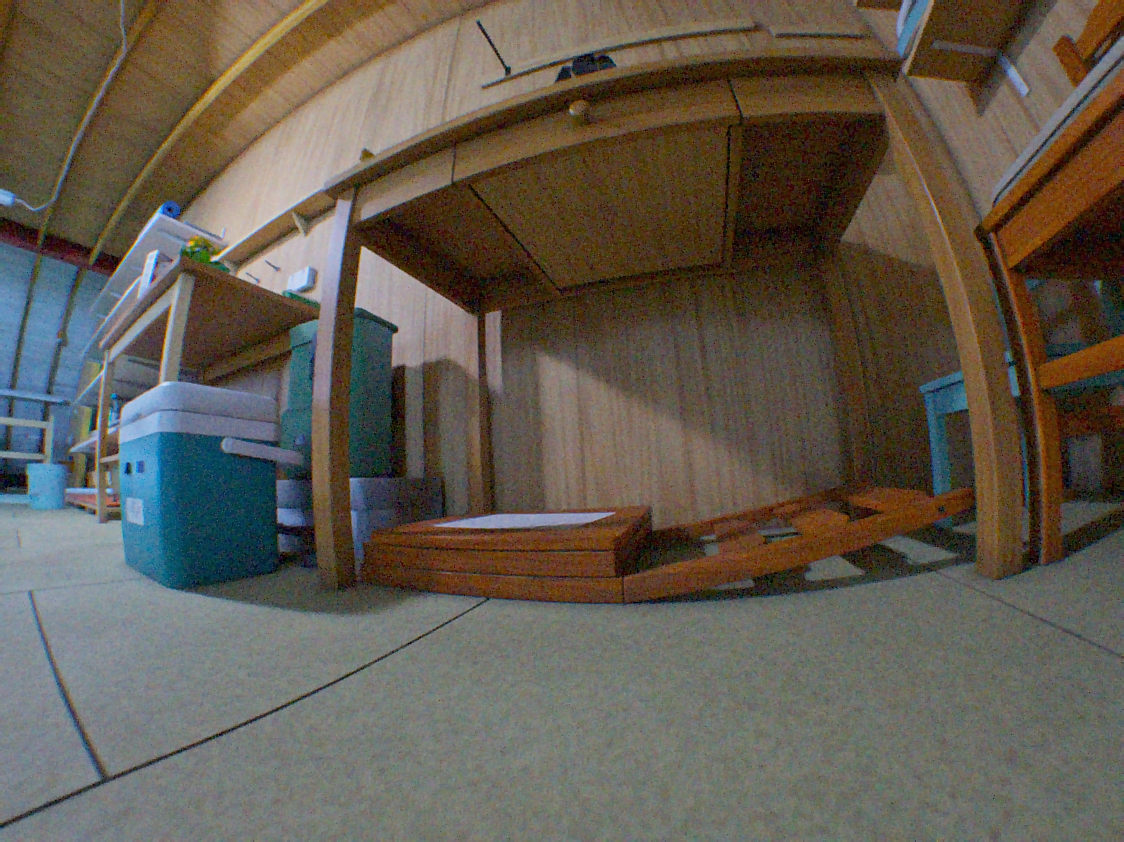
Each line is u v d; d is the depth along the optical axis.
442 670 0.311
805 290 0.917
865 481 0.723
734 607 0.425
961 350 0.362
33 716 0.091
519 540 0.528
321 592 0.535
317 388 0.593
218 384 1.643
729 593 0.478
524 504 1.084
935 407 0.599
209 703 0.192
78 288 2.763
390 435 1.091
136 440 0.502
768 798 0.136
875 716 0.174
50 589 0.283
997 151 0.586
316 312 1.288
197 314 1.070
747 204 0.776
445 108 1.352
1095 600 0.167
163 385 0.473
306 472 0.938
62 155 1.152
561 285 0.980
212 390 0.549
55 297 2.529
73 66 0.740
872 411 0.847
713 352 0.976
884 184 0.859
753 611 0.402
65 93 0.831
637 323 1.039
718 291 0.984
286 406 1.427
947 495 0.383
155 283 0.820
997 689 0.144
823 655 0.271
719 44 1.036
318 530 0.568
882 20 0.777
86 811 0.062
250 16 1.058
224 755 0.144
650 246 0.811
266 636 0.342
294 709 0.217
